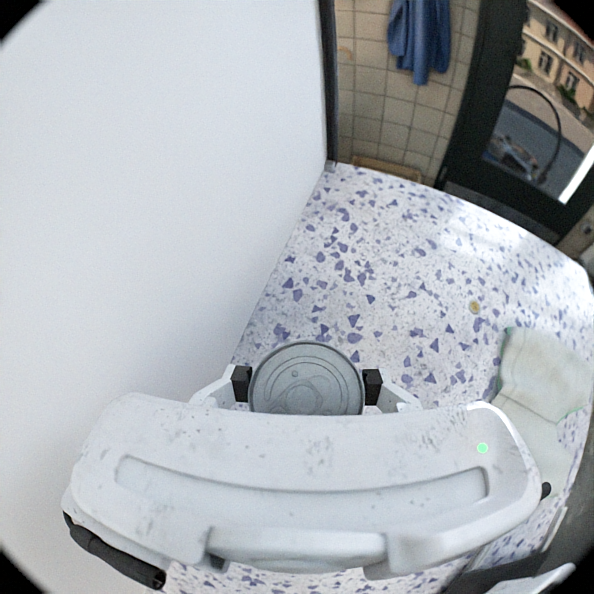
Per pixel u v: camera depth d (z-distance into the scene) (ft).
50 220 0.246
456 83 2.146
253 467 0.245
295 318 1.201
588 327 0.906
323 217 1.433
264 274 1.222
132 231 0.437
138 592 0.419
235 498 0.209
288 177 1.101
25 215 0.194
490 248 1.251
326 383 0.456
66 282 0.312
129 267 0.459
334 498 0.211
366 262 1.286
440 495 0.189
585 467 1.492
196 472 0.229
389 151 3.903
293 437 0.291
